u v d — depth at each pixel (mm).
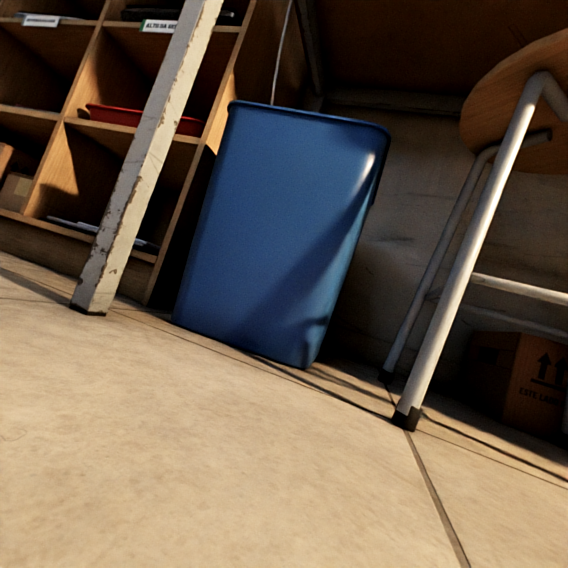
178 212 589
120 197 361
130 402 171
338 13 709
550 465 339
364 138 437
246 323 440
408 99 855
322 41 792
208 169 633
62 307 348
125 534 90
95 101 776
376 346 818
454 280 322
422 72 790
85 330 285
